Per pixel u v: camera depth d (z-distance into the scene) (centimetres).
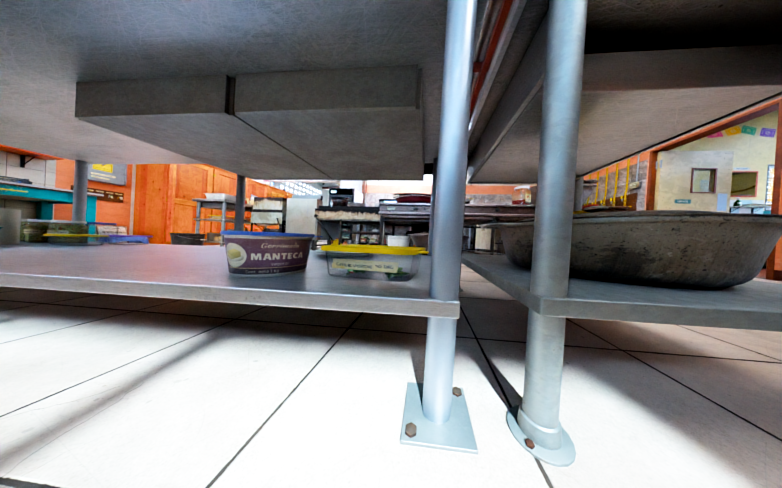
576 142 21.4
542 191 22.7
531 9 31.5
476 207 192.9
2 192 163.1
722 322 19.7
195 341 40.2
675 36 34.8
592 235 30.3
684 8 30.7
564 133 21.3
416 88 41.7
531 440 21.7
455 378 32.0
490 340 44.7
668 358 39.9
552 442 21.1
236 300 26.0
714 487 18.5
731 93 34.7
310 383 29.9
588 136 49.9
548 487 18.1
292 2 31.2
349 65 42.3
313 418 24.2
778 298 24.6
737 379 34.2
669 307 20.2
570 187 21.3
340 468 19.0
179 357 35.0
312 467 19.0
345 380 30.7
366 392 28.5
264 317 53.0
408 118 45.7
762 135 259.0
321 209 250.6
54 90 53.2
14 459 18.9
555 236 21.5
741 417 26.4
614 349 42.7
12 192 167.0
